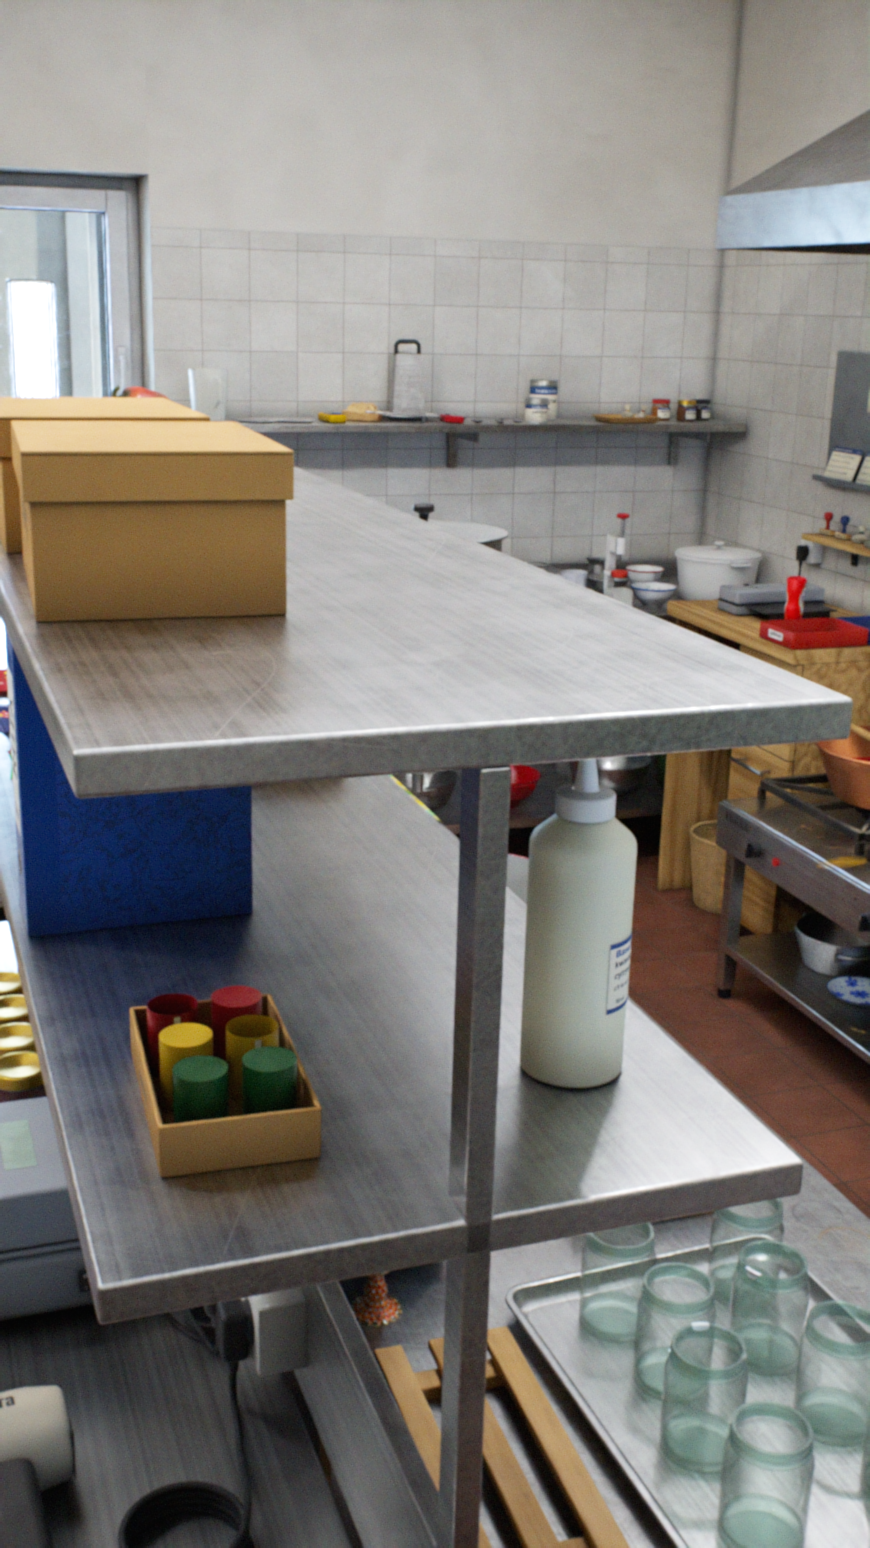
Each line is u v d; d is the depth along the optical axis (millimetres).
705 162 5128
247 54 4566
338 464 5004
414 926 1326
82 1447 1308
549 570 5107
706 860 4815
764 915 4389
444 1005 1179
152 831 1292
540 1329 1469
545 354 5130
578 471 5288
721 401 5314
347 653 968
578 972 1031
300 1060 1015
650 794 5201
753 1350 1448
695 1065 1096
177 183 4603
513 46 4814
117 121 4501
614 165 5028
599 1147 986
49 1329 1456
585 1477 1256
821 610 4517
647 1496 1243
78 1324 1464
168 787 767
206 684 881
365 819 1596
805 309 4799
